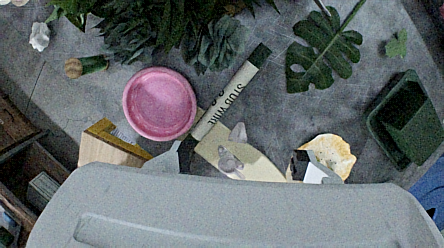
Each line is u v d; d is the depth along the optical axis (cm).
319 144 36.9
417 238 6.5
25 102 137.2
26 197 121.1
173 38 22.3
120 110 37.5
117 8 24.6
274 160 38.8
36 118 140.9
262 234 8.0
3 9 31.8
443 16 25.7
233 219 8.7
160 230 8.2
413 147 28.2
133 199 9.6
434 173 56.2
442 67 30.7
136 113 36.0
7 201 84.9
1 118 116.6
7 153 103.3
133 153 53.1
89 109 135.4
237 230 8.2
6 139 111.0
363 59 32.0
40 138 133.9
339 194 9.7
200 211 9.1
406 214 7.9
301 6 30.3
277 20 31.3
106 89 36.4
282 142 37.6
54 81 130.4
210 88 35.3
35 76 130.0
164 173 11.5
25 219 87.5
